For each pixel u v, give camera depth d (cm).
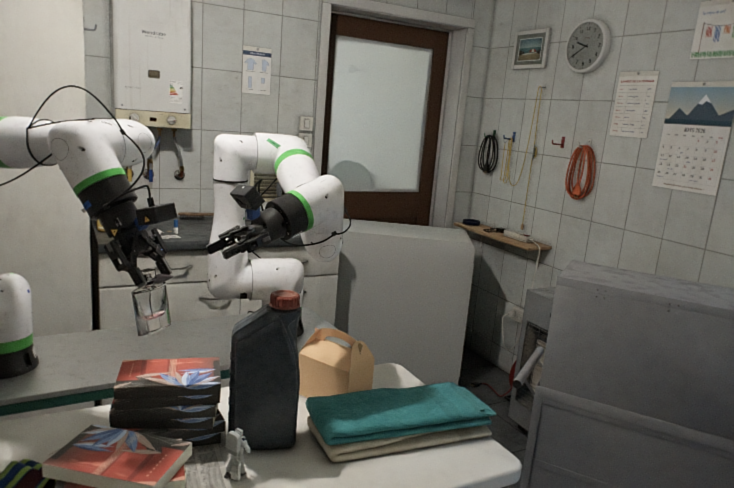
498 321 365.5
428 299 314.6
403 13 329.4
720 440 150.6
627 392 160.2
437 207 385.3
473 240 384.6
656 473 159.9
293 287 187.4
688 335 150.6
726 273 239.4
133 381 123.3
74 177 112.6
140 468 103.8
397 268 312.1
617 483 165.5
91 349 170.6
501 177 358.1
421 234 317.1
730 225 237.3
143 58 256.1
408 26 351.6
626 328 157.6
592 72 295.1
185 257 253.9
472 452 136.5
